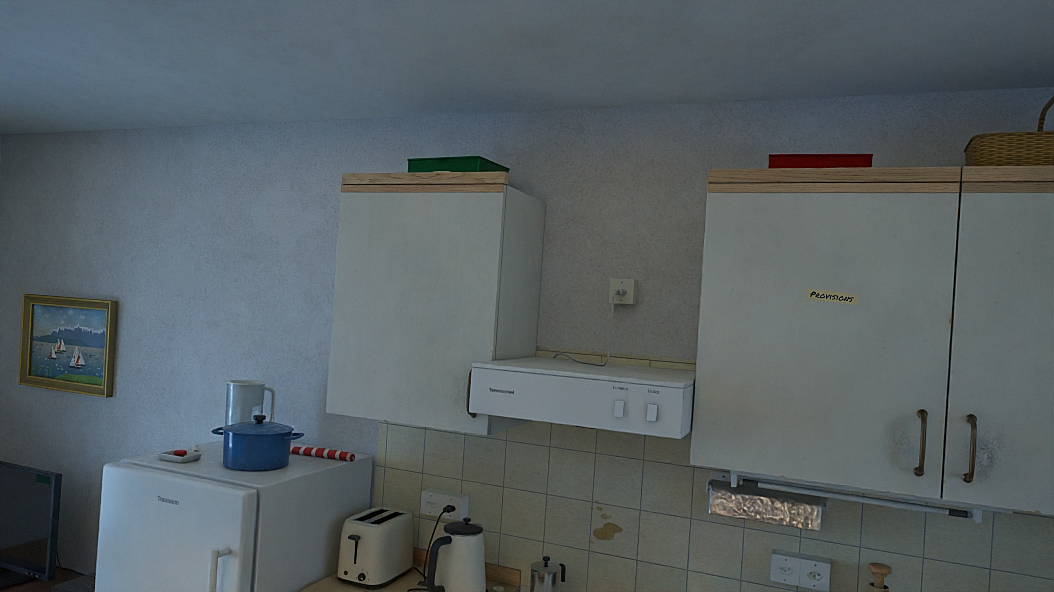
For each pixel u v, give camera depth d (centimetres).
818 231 170.1
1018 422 154.0
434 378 207.3
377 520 228.5
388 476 250.4
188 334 287.2
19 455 322.5
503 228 202.8
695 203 214.0
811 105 202.8
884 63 173.3
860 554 194.4
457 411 204.2
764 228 174.7
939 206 160.9
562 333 228.3
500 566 232.2
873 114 196.8
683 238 215.0
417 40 178.7
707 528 209.6
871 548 193.5
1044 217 153.4
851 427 166.1
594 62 185.9
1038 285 153.4
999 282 156.1
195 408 284.6
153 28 182.6
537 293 229.0
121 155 304.4
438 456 243.3
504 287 205.2
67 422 311.6
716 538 208.6
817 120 202.1
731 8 148.6
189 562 201.5
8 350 327.5
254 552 201.1
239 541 195.2
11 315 327.5
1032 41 155.0
